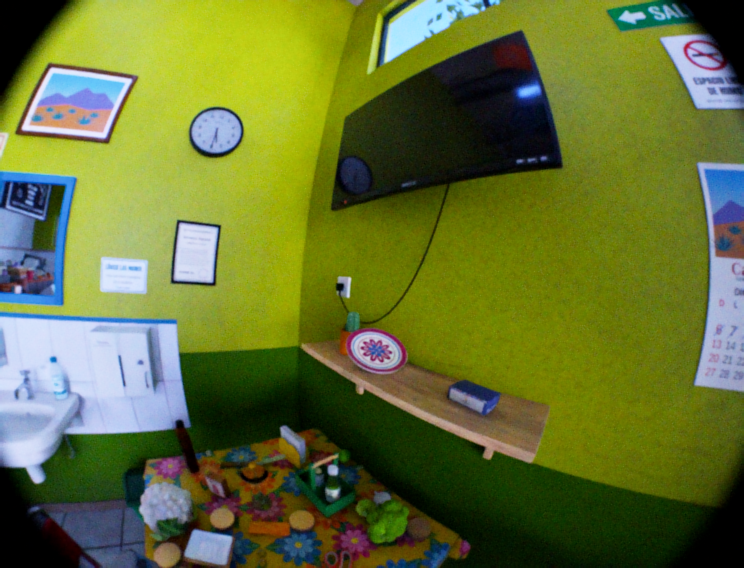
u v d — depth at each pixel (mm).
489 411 418
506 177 528
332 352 782
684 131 157
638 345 280
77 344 481
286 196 1225
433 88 494
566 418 377
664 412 202
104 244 583
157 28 436
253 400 1150
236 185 1018
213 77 774
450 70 449
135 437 638
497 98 368
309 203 1332
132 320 694
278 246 1227
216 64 757
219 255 1004
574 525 262
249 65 889
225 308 1044
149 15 364
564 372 403
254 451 718
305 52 1104
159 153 703
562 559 235
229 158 963
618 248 326
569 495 308
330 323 1094
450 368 634
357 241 974
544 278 461
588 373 360
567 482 325
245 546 307
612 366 319
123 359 588
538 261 473
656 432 203
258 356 1177
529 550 315
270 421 1221
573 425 360
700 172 150
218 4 592
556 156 299
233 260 1058
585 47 276
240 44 802
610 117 292
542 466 387
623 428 267
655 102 191
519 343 497
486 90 385
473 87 408
